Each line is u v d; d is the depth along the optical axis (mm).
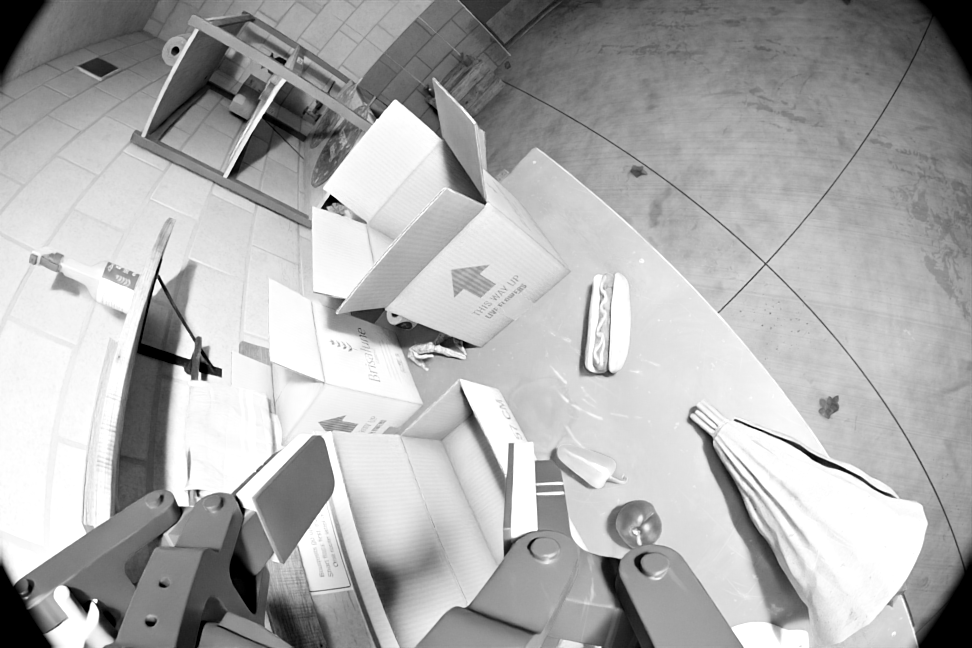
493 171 2295
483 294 603
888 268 804
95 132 671
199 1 1366
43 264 308
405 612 386
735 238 1260
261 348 831
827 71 1030
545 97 2215
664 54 1698
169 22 1341
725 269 1262
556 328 628
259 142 1603
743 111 1328
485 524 588
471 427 671
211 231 954
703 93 1487
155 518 54
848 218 945
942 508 425
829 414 860
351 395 651
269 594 443
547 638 54
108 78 815
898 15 631
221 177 1087
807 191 1081
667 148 1558
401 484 554
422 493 565
